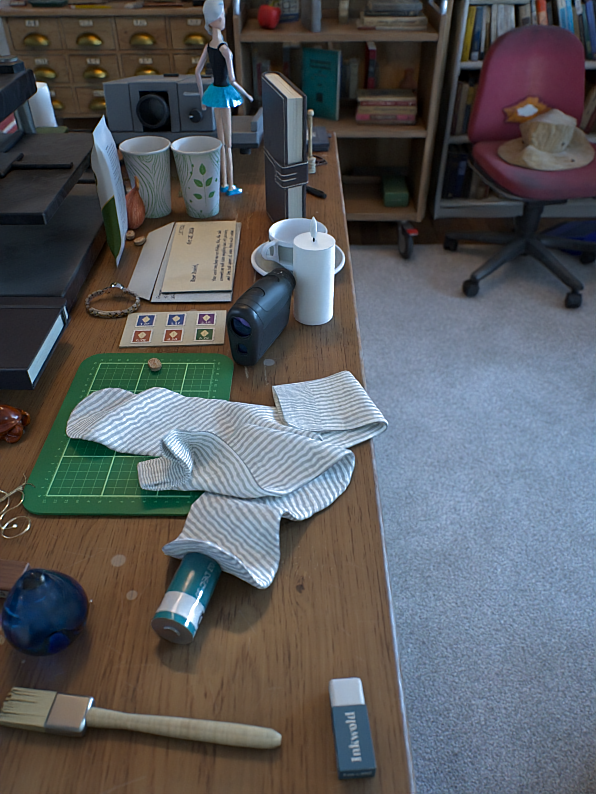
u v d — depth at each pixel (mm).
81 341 769
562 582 1421
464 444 1763
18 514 563
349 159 3018
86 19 2297
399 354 2092
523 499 1608
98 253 912
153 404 652
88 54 2384
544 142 2176
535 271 2513
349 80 2580
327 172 1190
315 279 749
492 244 2708
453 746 1157
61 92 2458
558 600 1386
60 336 720
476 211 2902
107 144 827
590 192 2112
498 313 2279
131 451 611
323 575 511
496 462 1709
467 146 2823
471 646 1306
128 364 725
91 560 524
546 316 2261
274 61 2753
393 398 1918
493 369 2025
